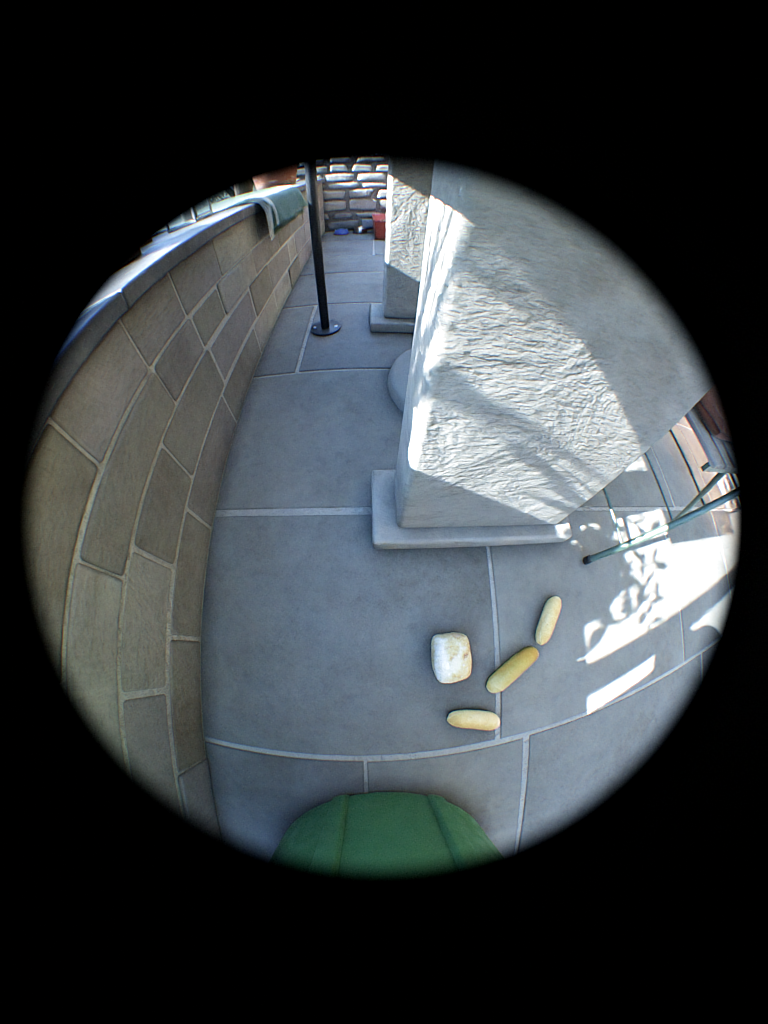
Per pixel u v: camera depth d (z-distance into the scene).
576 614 0.603
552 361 0.218
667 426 0.269
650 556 0.664
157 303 0.330
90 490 0.268
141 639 0.355
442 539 0.618
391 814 0.340
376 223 1.428
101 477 0.291
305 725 0.503
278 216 0.587
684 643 0.544
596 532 0.690
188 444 0.533
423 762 0.476
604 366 0.209
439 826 0.304
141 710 0.304
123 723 0.254
